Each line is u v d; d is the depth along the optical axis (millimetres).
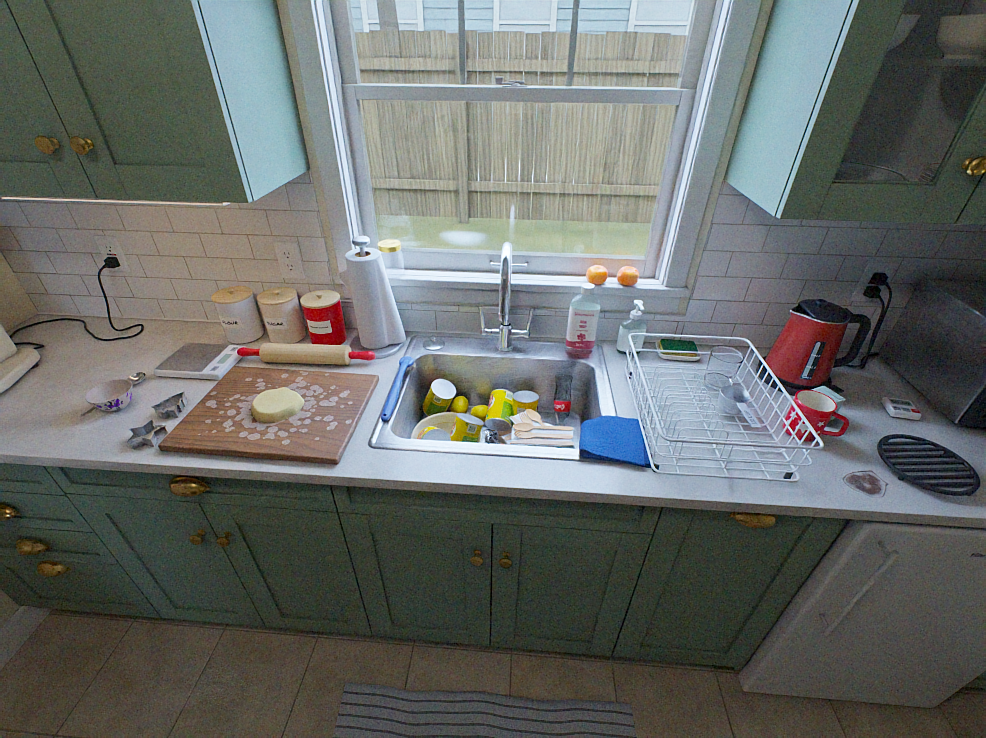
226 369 1308
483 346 1437
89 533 1284
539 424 1280
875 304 1345
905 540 986
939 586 1067
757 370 1330
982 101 788
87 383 1273
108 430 1122
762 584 1192
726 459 1058
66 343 1438
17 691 1471
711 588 1220
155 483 1146
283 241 1375
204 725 1402
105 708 1436
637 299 1390
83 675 1509
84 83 886
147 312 1557
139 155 955
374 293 1299
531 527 1119
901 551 1007
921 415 1188
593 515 1088
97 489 1166
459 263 1434
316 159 1243
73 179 987
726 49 1027
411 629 1457
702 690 1487
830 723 1417
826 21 802
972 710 1447
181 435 1080
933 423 1163
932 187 869
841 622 1182
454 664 1544
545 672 1526
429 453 1067
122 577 1409
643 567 1176
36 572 1449
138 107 903
